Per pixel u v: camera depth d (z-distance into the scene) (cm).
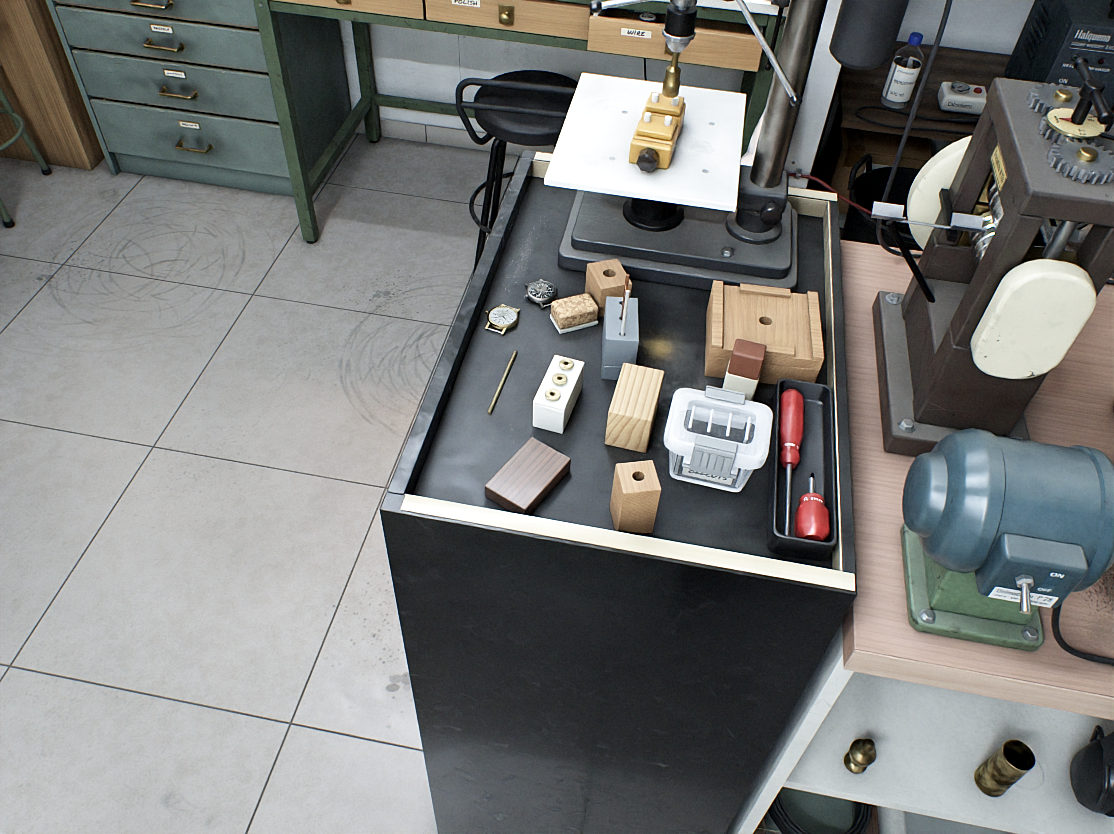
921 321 100.5
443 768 129.9
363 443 225.1
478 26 217.4
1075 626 83.8
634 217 113.5
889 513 91.9
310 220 271.9
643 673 97.6
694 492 90.1
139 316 253.2
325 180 302.7
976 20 258.6
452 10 215.7
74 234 277.1
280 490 214.1
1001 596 73.7
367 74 299.9
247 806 164.9
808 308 102.9
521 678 104.0
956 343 87.7
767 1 200.4
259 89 265.1
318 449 223.1
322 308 258.8
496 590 90.5
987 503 71.4
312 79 280.9
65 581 195.1
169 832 161.3
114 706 176.6
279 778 168.6
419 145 320.1
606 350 97.0
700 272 110.7
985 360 85.1
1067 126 79.5
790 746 102.2
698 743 107.9
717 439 84.7
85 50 267.9
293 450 222.6
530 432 94.6
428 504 84.2
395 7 217.8
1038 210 75.8
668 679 97.5
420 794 167.7
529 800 133.0
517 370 100.8
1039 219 76.6
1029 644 80.9
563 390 93.4
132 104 278.7
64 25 261.5
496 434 94.2
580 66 290.7
